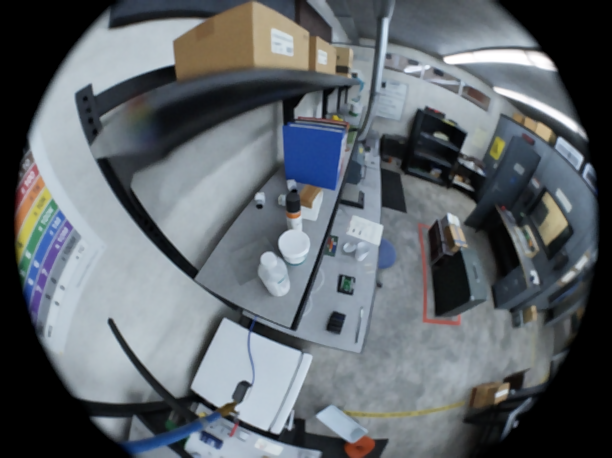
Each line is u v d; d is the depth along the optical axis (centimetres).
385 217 247.3
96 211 19.9
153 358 36.3
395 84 249.1
